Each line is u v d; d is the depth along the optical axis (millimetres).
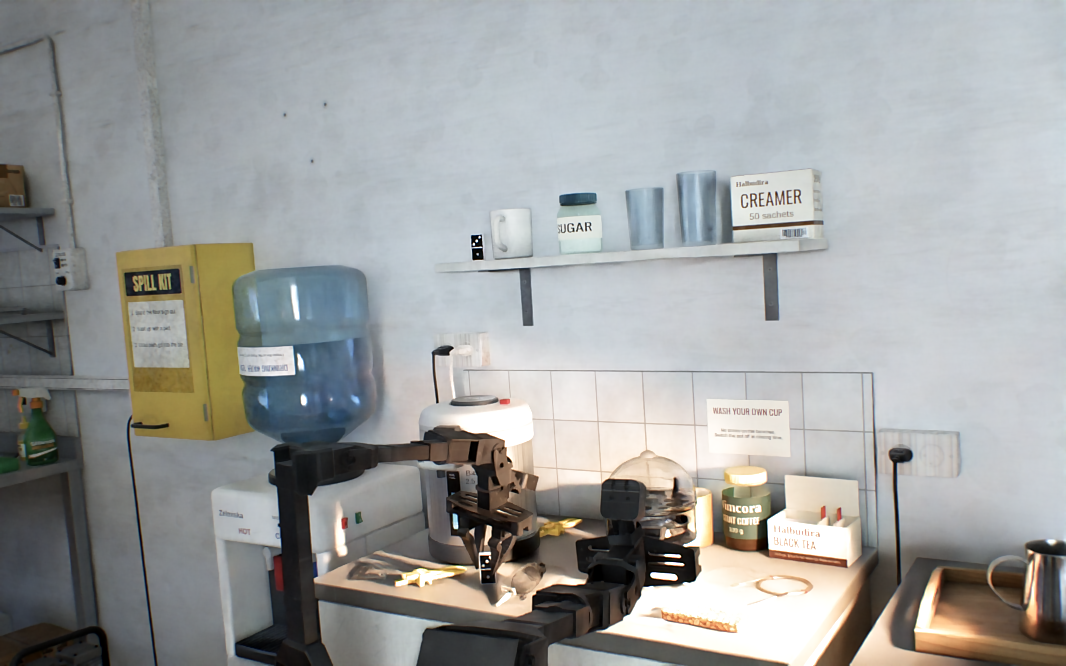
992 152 1456
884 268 1557
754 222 1533
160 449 2595
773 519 1600
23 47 2713
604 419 1849
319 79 2147
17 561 3040
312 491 1226
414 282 2071
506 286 1947
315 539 1795
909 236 1532
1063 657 1101
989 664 1135
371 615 1563
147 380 2298
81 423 2773
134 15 2403
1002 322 1475
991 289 1478
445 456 1404
